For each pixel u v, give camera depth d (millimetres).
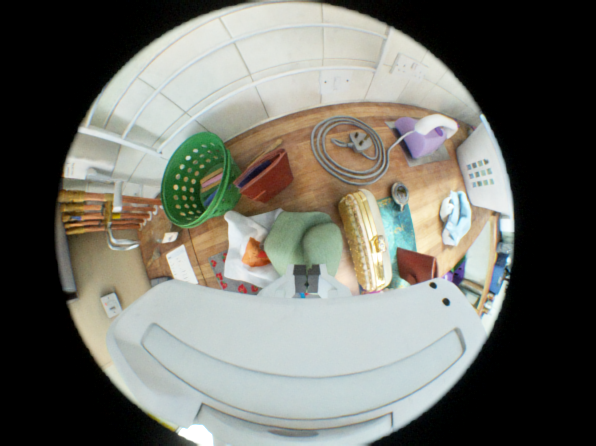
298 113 276
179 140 225
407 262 211
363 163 261
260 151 297
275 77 138
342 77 156
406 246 250
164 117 137
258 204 304
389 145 243
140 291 346
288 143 286
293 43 74
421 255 166
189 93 121
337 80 164
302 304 55
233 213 253
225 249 324
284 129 285
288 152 287
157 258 385
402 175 243
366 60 92
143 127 119
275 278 232
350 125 257
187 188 286
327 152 273
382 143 241
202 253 338
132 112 67
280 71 143
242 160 305
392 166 247
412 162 230
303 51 94
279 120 285
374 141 244
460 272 623
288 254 216
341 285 74
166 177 222
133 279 331
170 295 56
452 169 191
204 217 218
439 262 227
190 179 288
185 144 208
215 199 194
